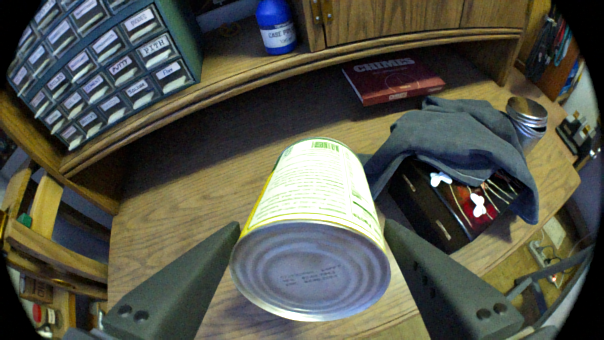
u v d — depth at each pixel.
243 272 0.103
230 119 0.521
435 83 0.387
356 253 0.089
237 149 0.462
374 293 0.100
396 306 0.258
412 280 0.074
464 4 0.248
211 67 0.315
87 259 0.319
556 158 0.303
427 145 0.228
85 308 0.693
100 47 0.195
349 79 0.444
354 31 0.269
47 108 0.228
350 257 0.091
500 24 0.282
